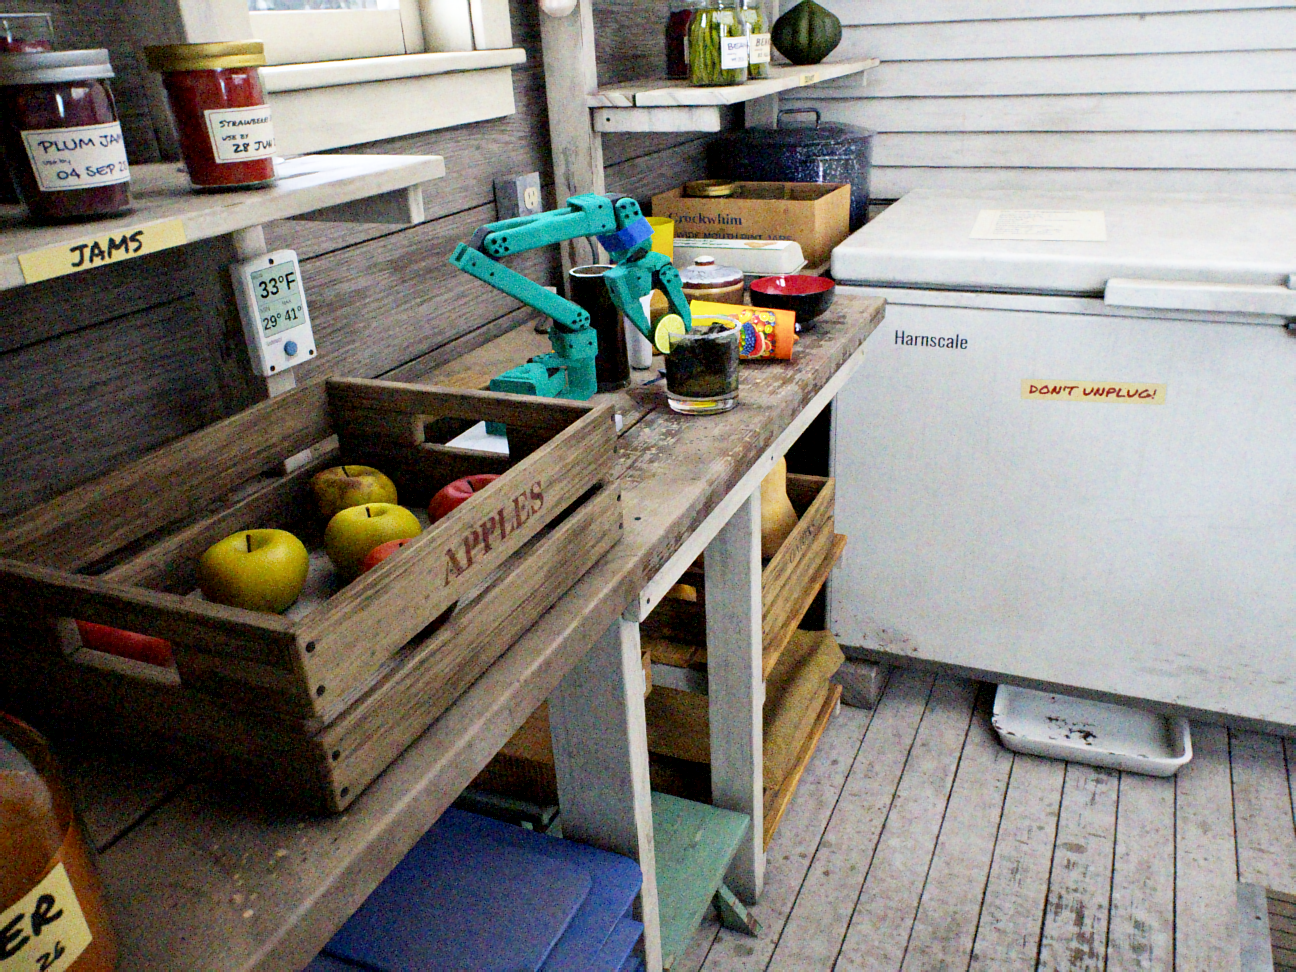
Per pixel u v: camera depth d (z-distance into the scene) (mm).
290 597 782
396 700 630
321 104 1145
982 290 1635
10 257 552
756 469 1219
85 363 948
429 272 1389
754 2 2163
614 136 1810
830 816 1767
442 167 876
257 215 700
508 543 724
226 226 678
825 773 1859
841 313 1531
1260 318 1489
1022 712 1985
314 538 911
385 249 1301
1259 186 2017
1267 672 1709
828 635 1870
